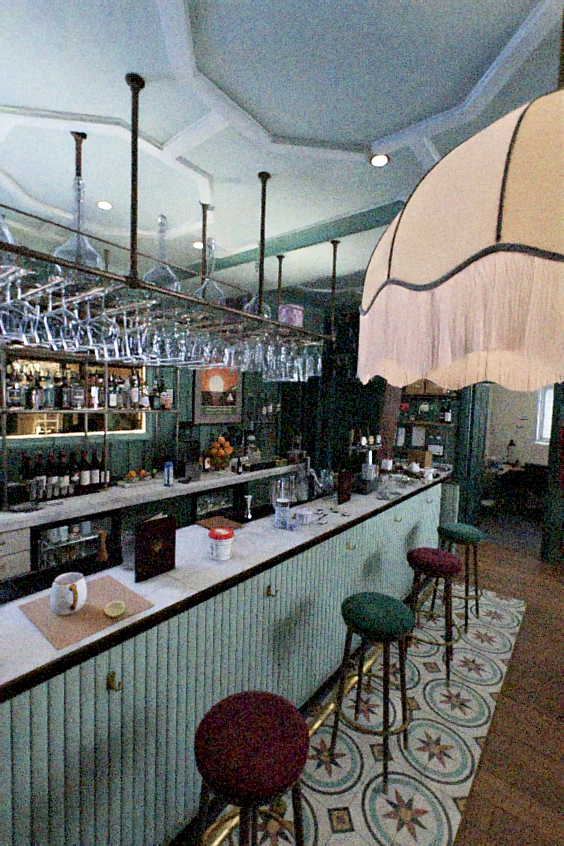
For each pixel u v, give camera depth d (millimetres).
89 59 1280
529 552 4582
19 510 2472
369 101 1417
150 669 1274
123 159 1818
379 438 3459
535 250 447
